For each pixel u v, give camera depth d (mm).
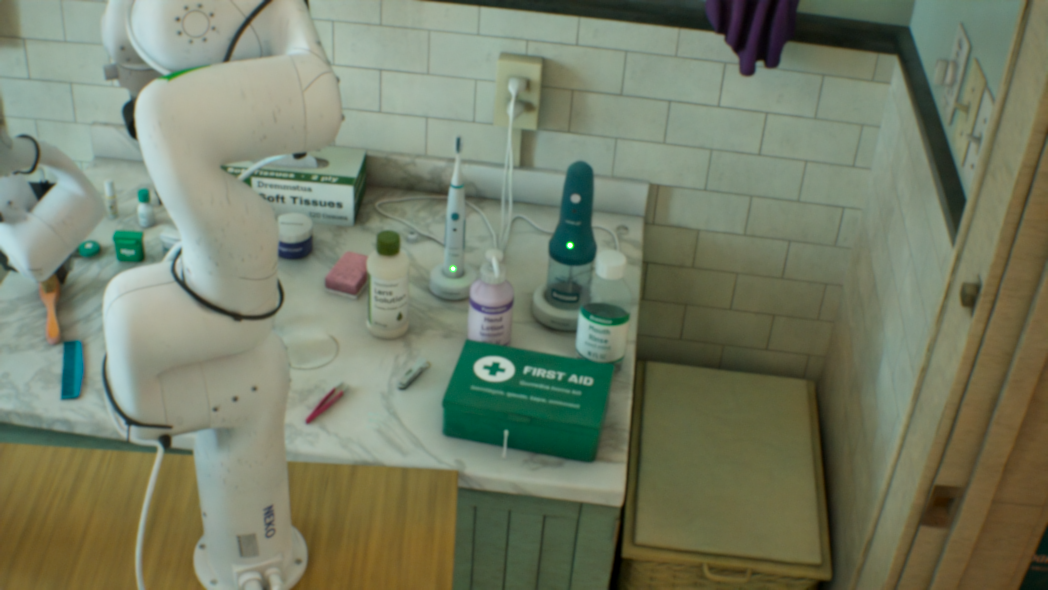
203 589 1401
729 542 1945
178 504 1502
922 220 1685
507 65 1994
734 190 2115
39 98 2157
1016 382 1400
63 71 2122
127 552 1435
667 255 2202
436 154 2139
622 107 2052
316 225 2061
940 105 1695
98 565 1416
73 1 2044
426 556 1466
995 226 1334
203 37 1119
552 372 1705
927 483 1522
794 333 2266
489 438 1670
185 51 1122
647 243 2193
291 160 2059
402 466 1642
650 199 2143
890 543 1622
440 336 1853
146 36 1123
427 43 2025
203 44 1123
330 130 1101
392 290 1789
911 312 1690
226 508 1328
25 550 1423
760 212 2134
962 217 1443
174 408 1220
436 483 1561
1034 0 1266
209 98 1051
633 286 1981
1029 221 1297
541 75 2000
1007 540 1554
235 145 1071
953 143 1609
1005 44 1417
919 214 1705
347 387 1745
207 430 1314
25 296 1864
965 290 1373
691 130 2062
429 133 2118
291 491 1533
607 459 1670
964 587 1609
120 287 1139
